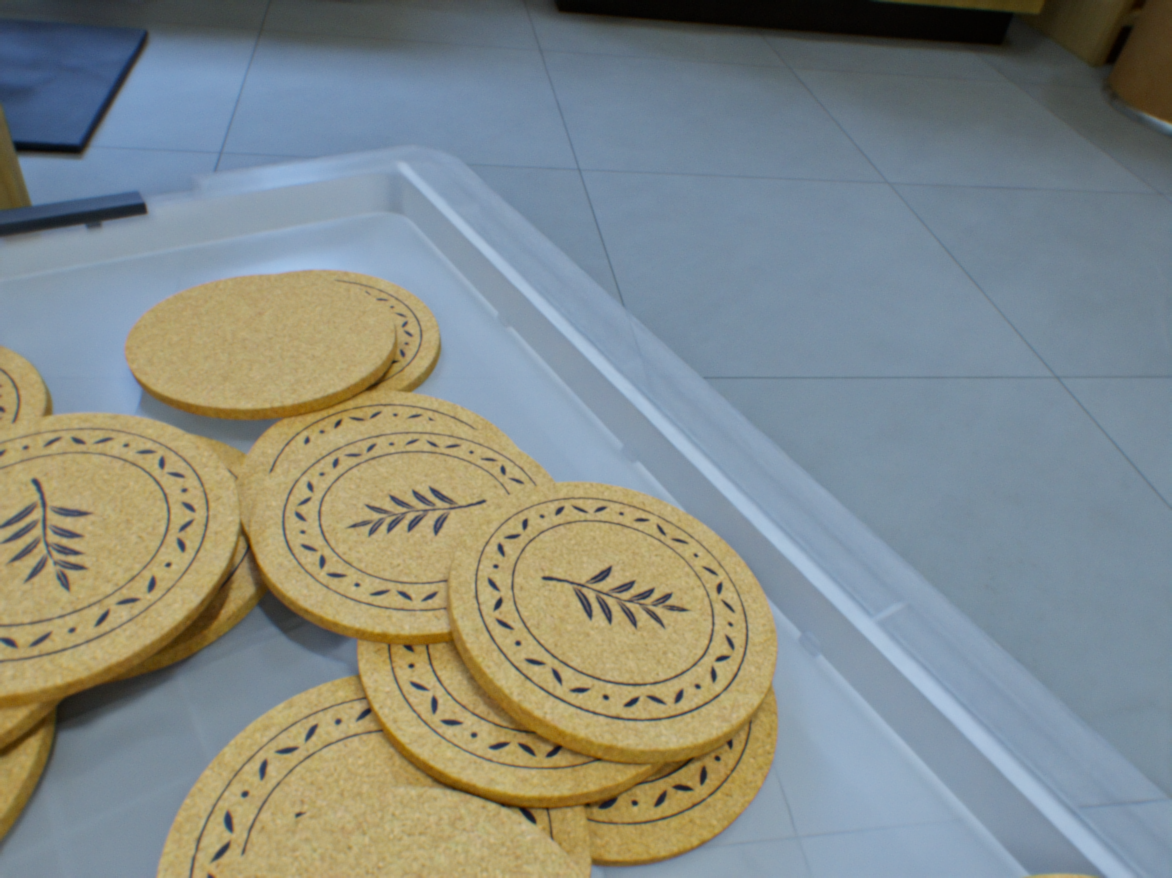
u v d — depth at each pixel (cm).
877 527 75.4
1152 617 71.5
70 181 101.7
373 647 24.9
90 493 26.2
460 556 26.2
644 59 155.5
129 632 23.1
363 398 33.7
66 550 24.7
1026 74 174.9
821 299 102.2
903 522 76.2
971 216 123.6
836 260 109.6
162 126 114.6
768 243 110.7
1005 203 128.1
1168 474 85.6
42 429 27.7
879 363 93.9
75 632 23.0
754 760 25.0
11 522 25.1
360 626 24.7
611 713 23.4
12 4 138.9
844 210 120.3
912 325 100.3
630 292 98.4
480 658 23.7
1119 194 135.5
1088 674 66.4
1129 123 160.3
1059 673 66.2
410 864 20.7
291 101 125.0
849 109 149.1
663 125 134.7
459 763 22.5
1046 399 92.6
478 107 131.4
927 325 100.7
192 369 33.0
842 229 116.0
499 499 29.7
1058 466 84.5
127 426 28.2
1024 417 89.7
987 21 183.5
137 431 28.1
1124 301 110.4
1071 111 161.5
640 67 152.3
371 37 147.5
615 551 28.0
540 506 28.7
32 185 100.0
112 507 25.9
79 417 28.2
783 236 112.6
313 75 132.8
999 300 106.9
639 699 24.0
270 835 20.8
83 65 122.1
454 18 159.5
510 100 134.8
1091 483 83.2
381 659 24.6
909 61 172.4
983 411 89.7
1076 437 88.3
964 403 90.3
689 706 24.2
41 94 114.0
